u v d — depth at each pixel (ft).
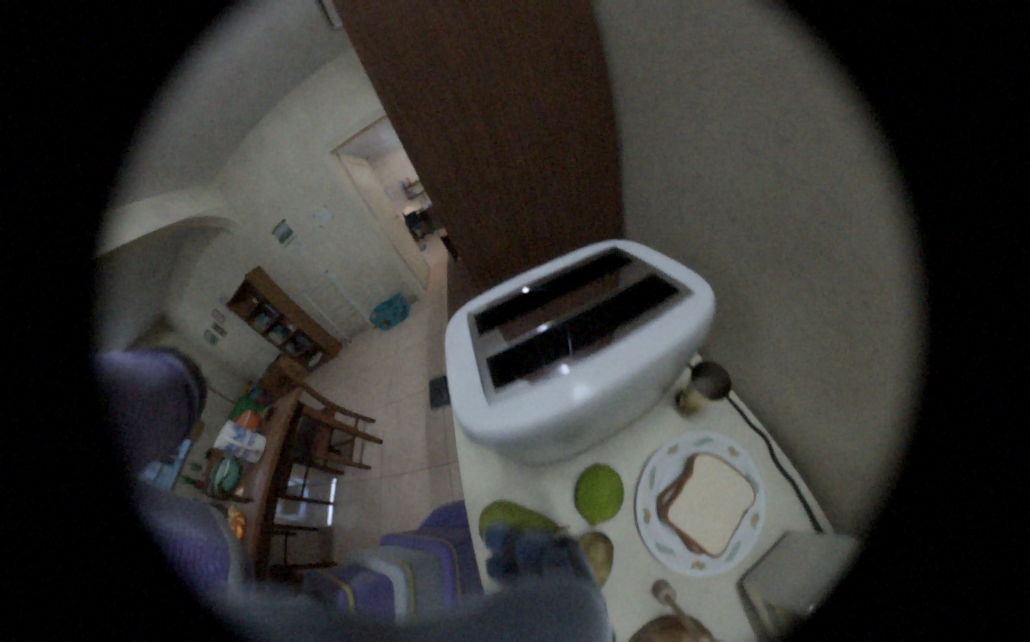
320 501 2.661
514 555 0.194
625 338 0.389
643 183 0.740
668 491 0.461
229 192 2.666
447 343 0.564
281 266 5.161
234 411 3.458
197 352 4.515
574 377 0.368
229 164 2.181
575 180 0.792
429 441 3.643
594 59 0.421
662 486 0.509
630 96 0.492
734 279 0.512
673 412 0.686
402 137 0.512
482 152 0.633
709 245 0.569
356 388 5.620
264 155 2.757
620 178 0.860
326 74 2.209
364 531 2.382
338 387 6.026
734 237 0.450
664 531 0.394
